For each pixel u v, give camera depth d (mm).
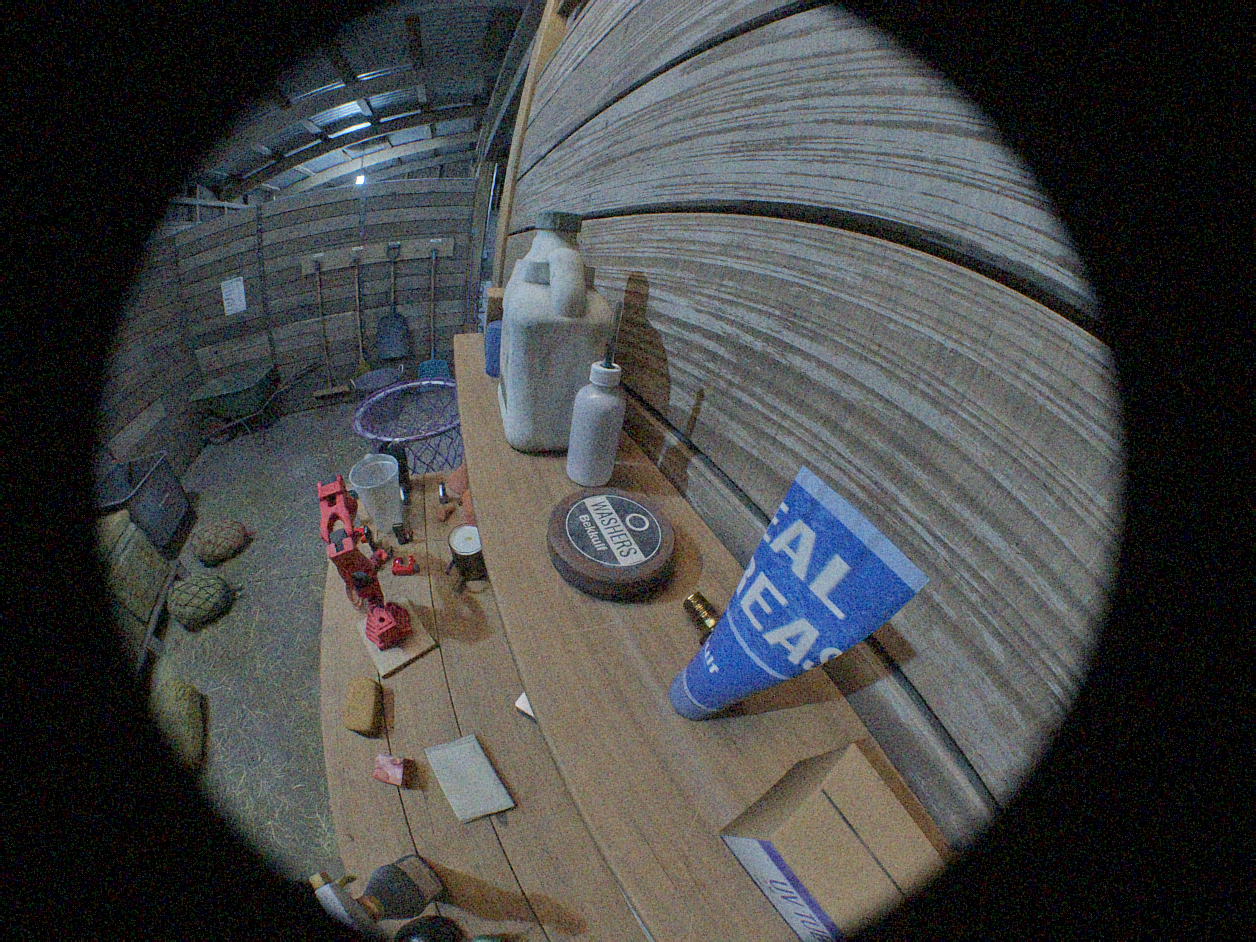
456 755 367
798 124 101
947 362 86
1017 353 54
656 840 79
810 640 81
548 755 419
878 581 64
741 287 189
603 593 180
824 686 146
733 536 234
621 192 286
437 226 2231
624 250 304
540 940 133
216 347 1524
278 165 1282
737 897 52
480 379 410
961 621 83
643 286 288
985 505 77
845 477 148
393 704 414
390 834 220
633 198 270
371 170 2991
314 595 1207
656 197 239
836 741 115
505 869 231
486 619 620
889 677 117
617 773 106
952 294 74
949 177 50
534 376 248
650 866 68
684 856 72
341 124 1354
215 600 777
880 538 64
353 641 480
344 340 2418
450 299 2766
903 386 110
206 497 1300
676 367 268
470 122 2486
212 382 1565
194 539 861
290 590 1158
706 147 169
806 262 140
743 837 67
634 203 271
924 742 83
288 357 2136
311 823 389
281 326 1923
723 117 142
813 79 74
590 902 202
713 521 252
